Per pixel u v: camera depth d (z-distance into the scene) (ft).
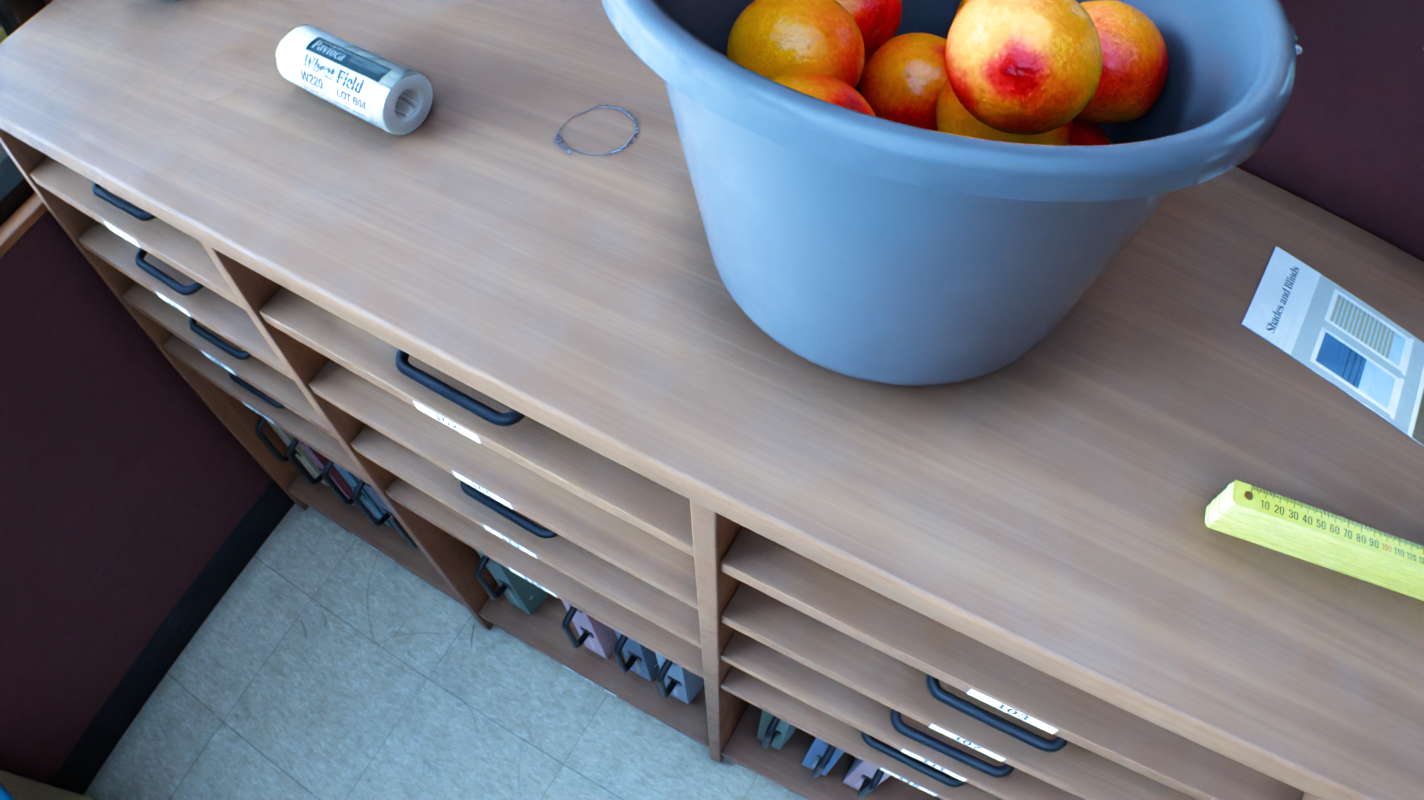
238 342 2.953
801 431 1.699
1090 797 2.190
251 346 2.936
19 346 3.279
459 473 2.690
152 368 4.105
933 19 1.865
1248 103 1.051
